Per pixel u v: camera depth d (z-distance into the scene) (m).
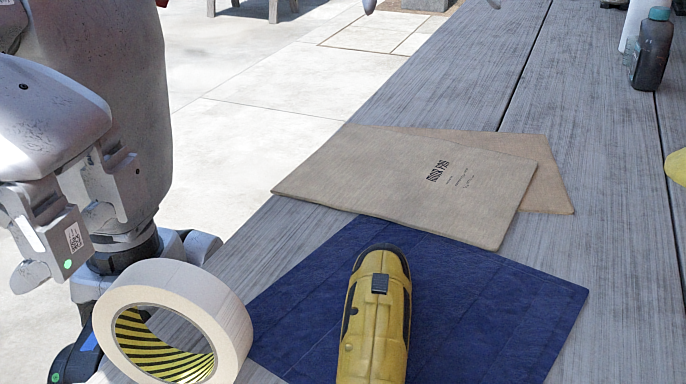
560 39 1.236
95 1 0.517
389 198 0.656
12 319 1.702
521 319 0.494
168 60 3.805
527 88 0.983
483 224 0.614
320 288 0.530
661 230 0.616
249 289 0.536
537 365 0.450
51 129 0.293
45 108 0.299
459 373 0.444
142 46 0.577
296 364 0.452
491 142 0.795
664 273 0.553
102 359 0.643
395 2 5.223
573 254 0.580
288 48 4.023
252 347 0.468
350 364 0.372
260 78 3.495
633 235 0.608
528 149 0.776
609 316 0.503
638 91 0.969
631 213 0.645
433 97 0.950
